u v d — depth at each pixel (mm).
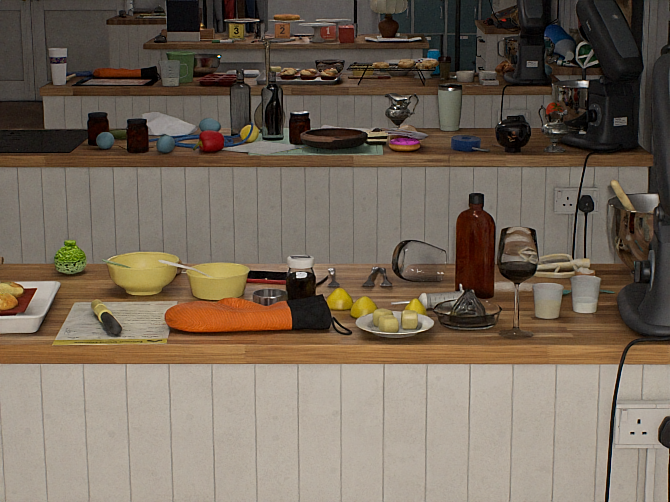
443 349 2615
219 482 2694
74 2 13235
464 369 2636
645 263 2658
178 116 6658
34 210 4770
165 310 2848
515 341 2633
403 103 5163
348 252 4787
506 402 2649
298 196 4745
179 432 2672
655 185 7191
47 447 2683
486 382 2641
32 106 13122
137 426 2671
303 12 13241
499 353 2615
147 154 4737
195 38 9109
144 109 6653
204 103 6642
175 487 2698
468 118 6639
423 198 4740
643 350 2609
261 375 2644
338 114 6644
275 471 2687
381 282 3062
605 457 2671
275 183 4736
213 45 8936
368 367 2638
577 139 4820
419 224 4761
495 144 4917
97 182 4745
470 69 12802
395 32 9300
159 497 2703
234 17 12673
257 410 2660
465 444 2669
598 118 4748
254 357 2624
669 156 2543
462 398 2649
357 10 13231
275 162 4708
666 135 2569
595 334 2675
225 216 4765
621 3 7542
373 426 2664
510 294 2961
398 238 4773
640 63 4656
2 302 2715
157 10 11807
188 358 2626
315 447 2675
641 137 7295
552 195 4731
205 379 2648
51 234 4788
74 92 6628
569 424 2657
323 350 2619
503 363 2619
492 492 2690
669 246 2598
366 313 2781
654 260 2637
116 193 4752
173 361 2628
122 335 2678
